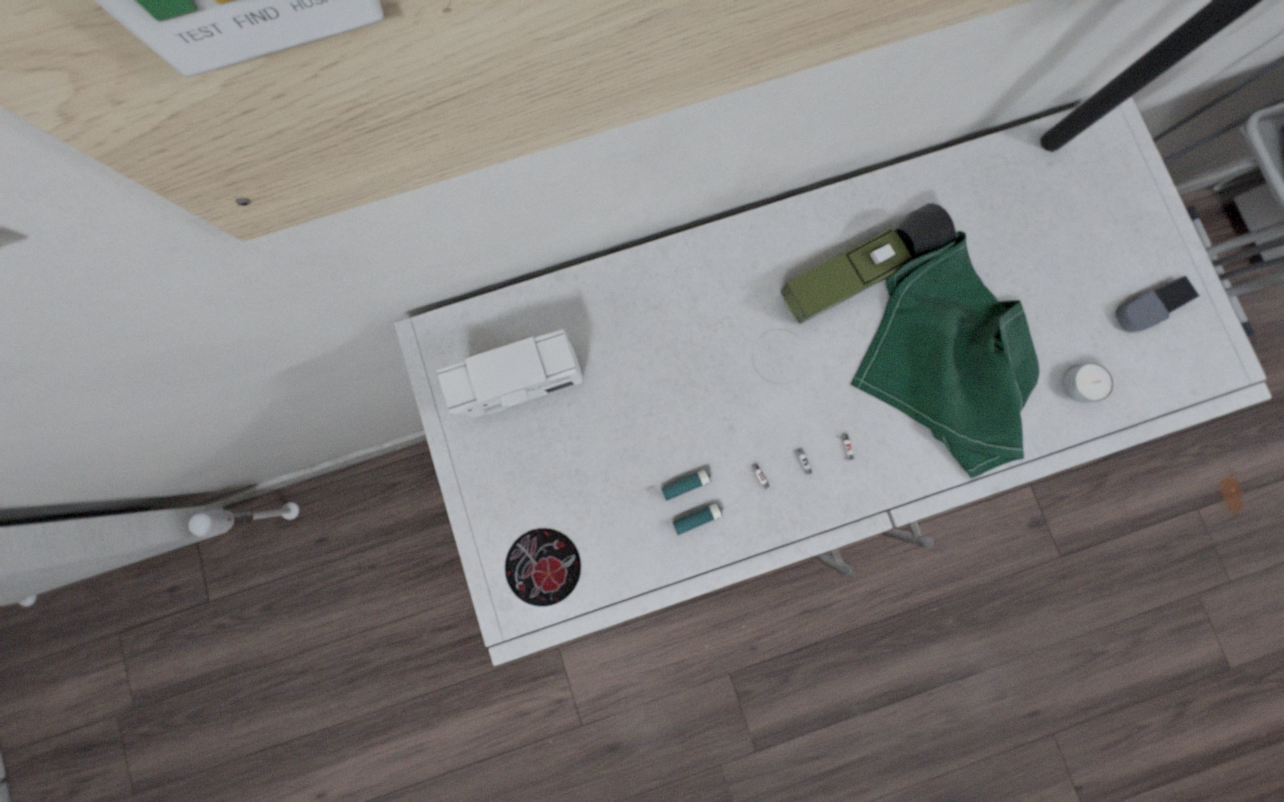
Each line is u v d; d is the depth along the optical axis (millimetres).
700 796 1295
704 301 560
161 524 1050
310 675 1327
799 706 1321
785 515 533
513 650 519
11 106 221
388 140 309
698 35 308
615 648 1336
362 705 1319
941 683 1328
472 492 535
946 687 1327
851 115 481
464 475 537
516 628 520
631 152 425
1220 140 1054
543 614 521
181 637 1337
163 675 1326
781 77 393
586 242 562
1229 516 1379
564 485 536
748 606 1349
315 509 1376
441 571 1358
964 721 1318
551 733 1312
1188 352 554
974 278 552
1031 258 566
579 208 486
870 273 533
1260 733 1316
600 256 610
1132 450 1399
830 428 544
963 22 399
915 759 1307
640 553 529
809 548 531
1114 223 571
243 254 390
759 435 543
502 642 523
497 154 354
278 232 379
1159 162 580
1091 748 1311
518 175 406
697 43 314
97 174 282
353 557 1362
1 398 482
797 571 1360
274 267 420
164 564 1358
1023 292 562
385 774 1300
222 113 257
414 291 542
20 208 287
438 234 451
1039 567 1363
